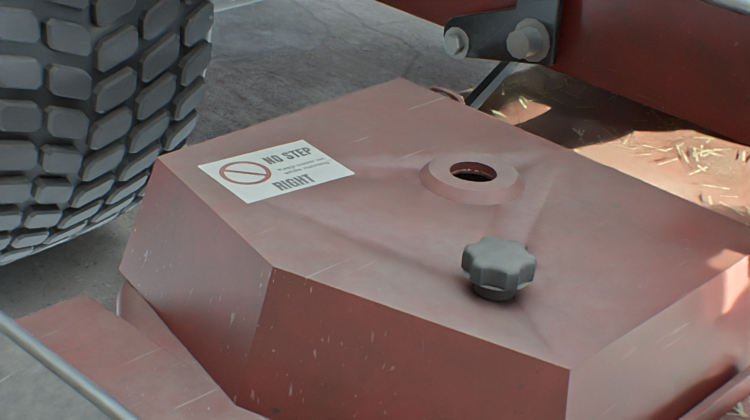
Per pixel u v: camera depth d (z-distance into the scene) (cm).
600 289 73.3
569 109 119.3
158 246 83.4
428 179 83.4
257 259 74.0
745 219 102.0
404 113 93.6
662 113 120.2
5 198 98.5
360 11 197.3
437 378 69.4
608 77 94.6
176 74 105.2
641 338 70.7
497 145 89.9
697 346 75.8
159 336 81.1
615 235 79.3
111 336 80.5
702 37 88.1
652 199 84.2
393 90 97.4
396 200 81.2
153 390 75.9
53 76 94.3
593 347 67.9
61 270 123.5
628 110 120.2
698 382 76.9
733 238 80.2
